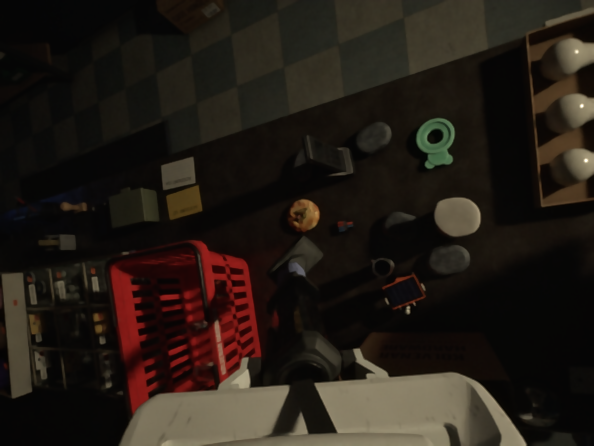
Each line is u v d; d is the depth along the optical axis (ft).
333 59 5.103
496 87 1.919
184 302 3.046
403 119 2.159
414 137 2.138
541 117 1.826
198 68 6.273
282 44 5.465
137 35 6.918
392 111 2.186
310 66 5.278
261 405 0.580
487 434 0.457
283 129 2.551
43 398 9.733
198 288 3.041
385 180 2.241
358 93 2.281
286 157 2.558
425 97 2.090
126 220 3.154
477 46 4.252
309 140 1.886
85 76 7.767
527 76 1.772
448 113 2.040
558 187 1.816
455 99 2.017
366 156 2.285
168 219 3.162
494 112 1.933
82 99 7.880
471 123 1.989
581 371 1.836
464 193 2.035
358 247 2.360
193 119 6.418
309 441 0.227
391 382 0.600
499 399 1.668
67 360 3.569
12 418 10.694
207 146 2.889
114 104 7.393
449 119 2.040
